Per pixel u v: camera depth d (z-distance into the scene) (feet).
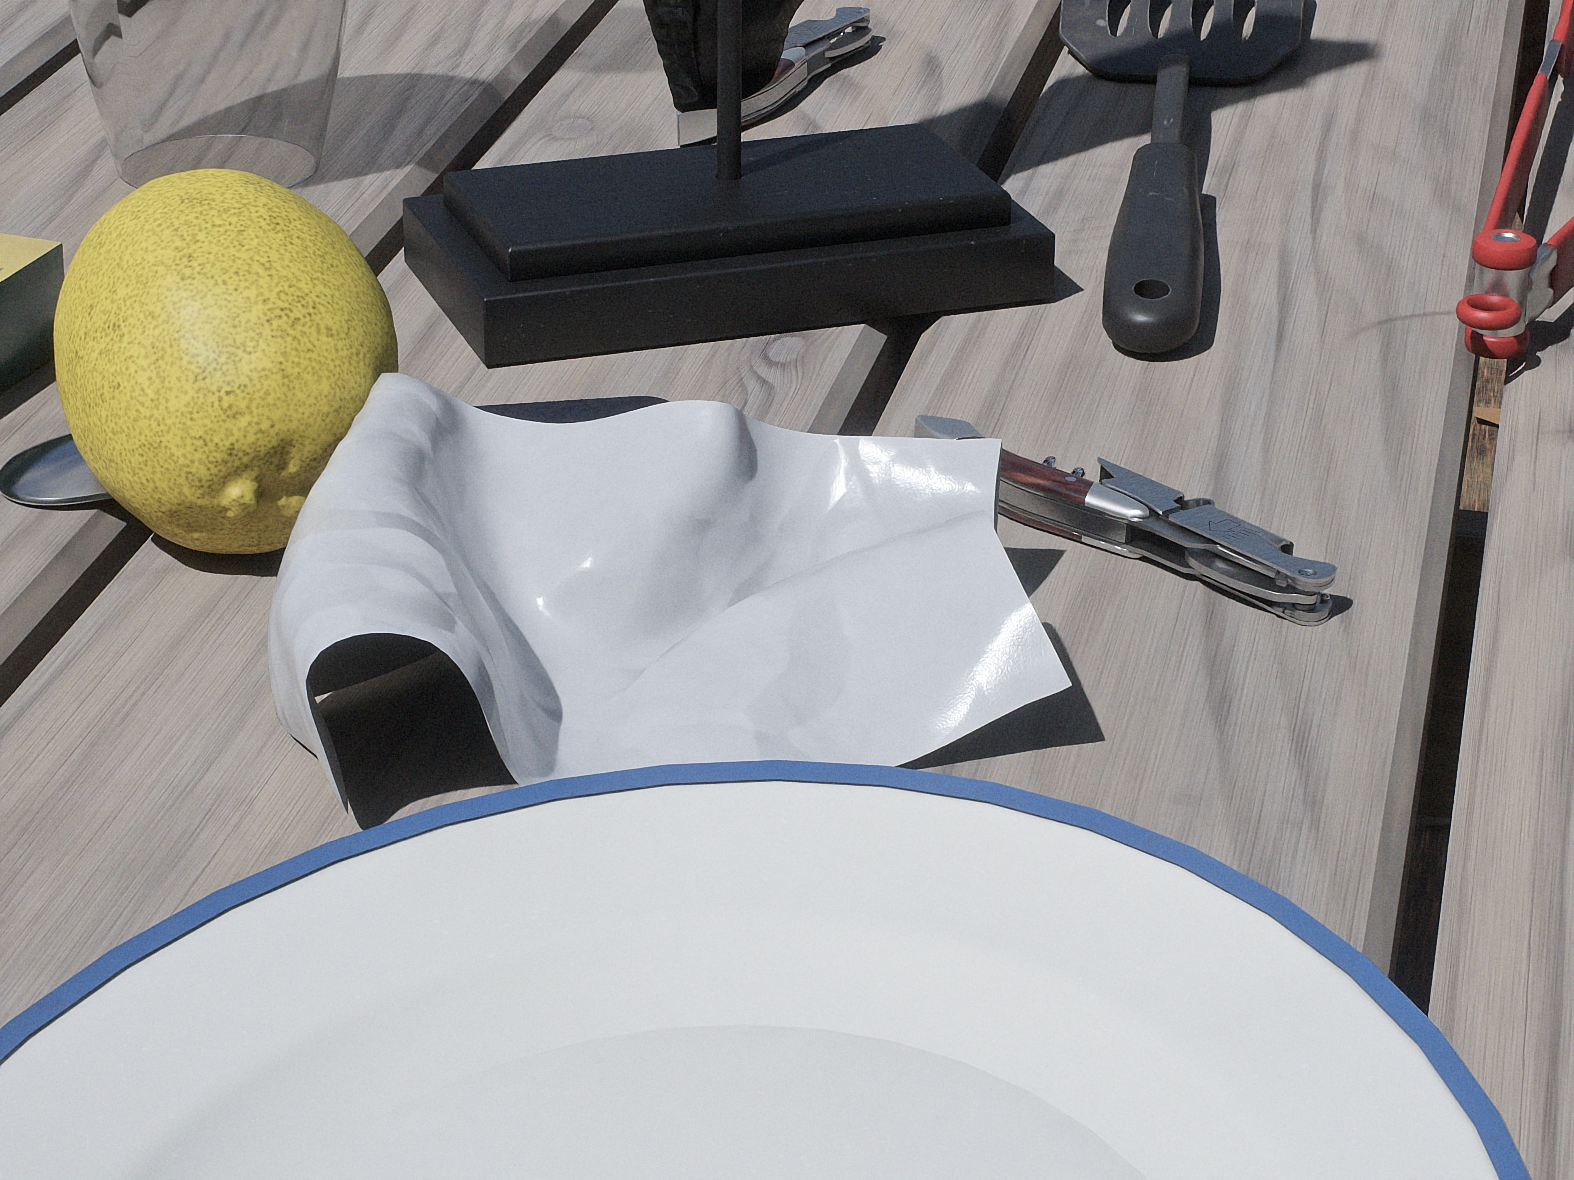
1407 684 2.709
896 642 2.621
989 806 2.363
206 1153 2.086
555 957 2.258
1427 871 7.467
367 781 2.556
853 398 3.200
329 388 2.762
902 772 2.391
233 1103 2.116
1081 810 2.349
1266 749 2.613
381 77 3.918
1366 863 2.472
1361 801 2.547
